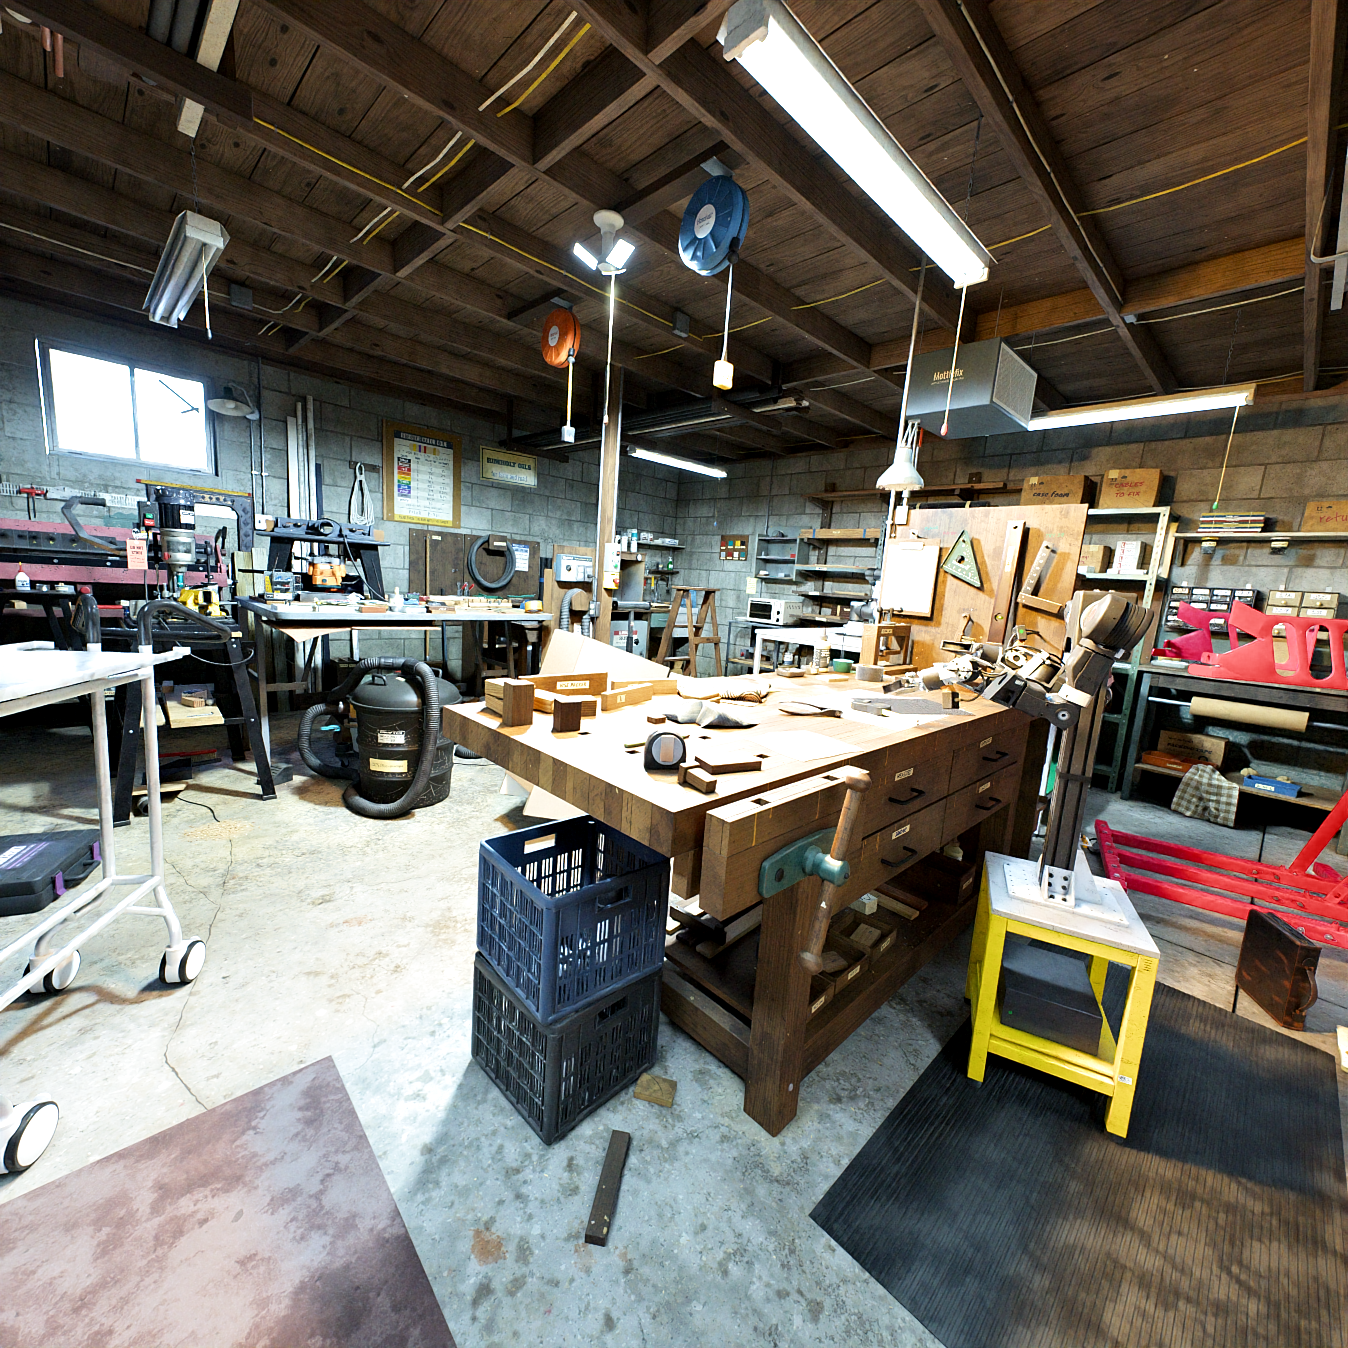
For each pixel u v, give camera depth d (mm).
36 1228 1098
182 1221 1116
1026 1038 1497
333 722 3832
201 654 4364
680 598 4583
